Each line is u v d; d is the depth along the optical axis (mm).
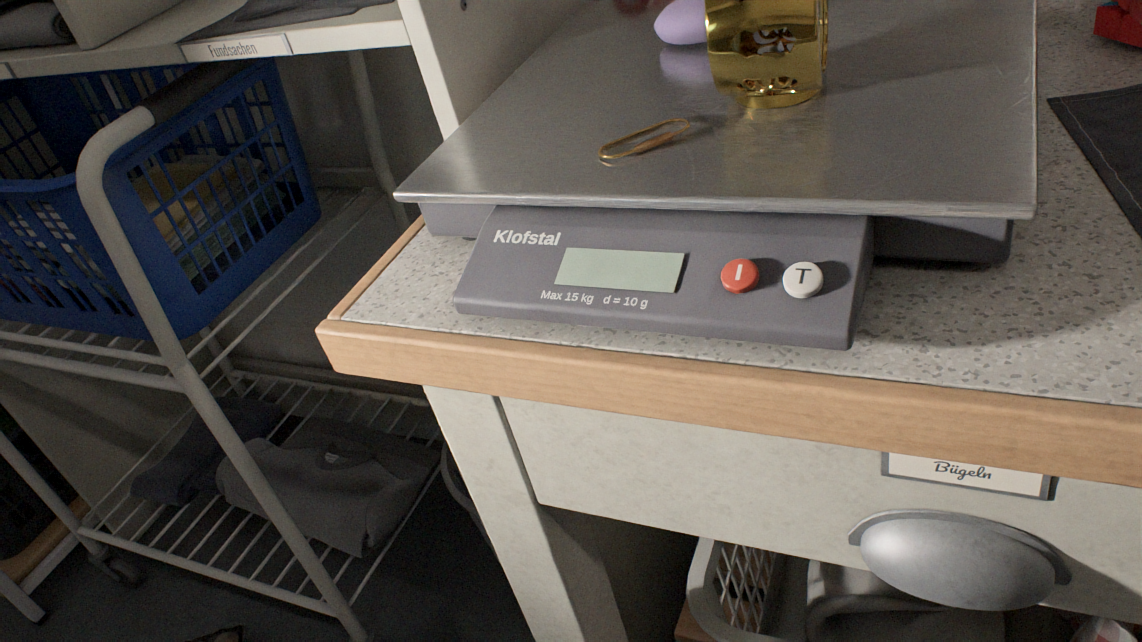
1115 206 397
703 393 376
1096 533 375
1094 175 420
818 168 398
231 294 1044
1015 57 442
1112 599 397
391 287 487
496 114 539
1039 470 327
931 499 403
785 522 459
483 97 646
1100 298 351
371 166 1194
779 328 358
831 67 482
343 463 1390
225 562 1548
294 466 1409
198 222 1056
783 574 1027
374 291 488
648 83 523
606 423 467
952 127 400
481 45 638
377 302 478
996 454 331
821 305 355
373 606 1394
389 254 519
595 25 632
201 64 850
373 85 1158
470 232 490
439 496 1558
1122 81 485
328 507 1271
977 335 351
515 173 466
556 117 514
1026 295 363
